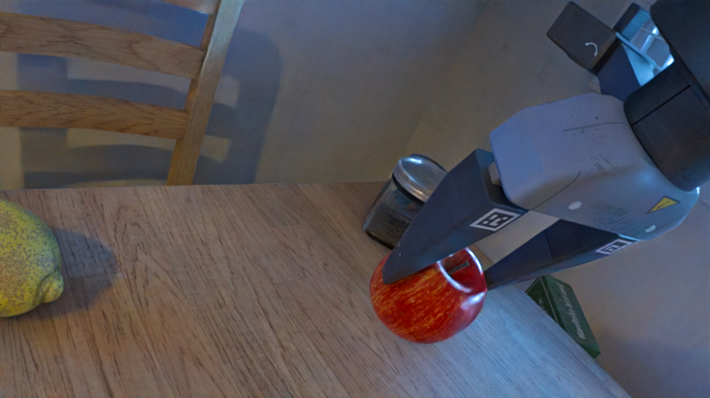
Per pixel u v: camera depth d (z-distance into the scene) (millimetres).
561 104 176
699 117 144
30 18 495
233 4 646
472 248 641
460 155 1292
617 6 956
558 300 762
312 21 902
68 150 748
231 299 361
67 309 279
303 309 389
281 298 388
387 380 362
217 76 698
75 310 282
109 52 591
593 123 167
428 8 1079
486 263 622
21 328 250
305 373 332
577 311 760
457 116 1293
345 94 1106
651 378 926
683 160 154
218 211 450
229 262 396
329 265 459
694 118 146
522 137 176
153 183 920
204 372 293
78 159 772
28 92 551
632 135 165
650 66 202
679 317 886
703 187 839
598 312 1021
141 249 359
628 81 185
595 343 691
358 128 1225
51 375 237
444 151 1330
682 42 129
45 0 570
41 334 254
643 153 161
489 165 192
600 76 198
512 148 179
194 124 721
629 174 160
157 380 271
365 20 985
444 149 1330
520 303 569
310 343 360
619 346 983
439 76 1293
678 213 196
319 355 353
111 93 735
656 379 917
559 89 1075
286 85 974
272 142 1061
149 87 775
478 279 292
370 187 658
